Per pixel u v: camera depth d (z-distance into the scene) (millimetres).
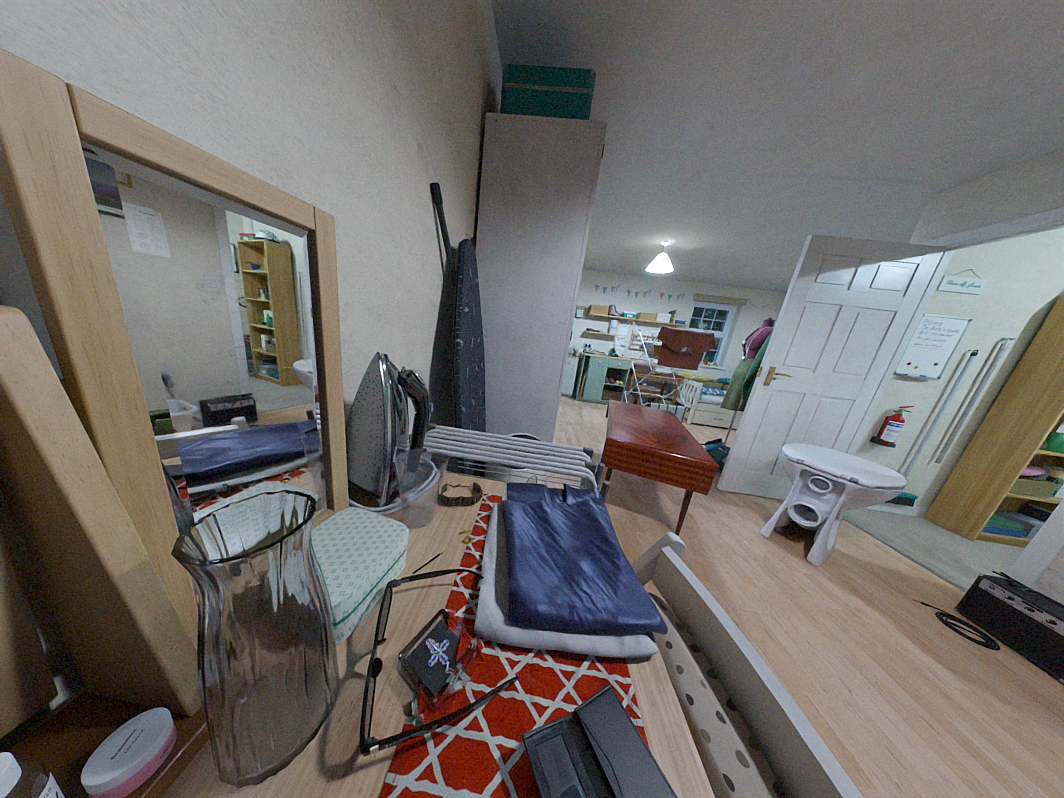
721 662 334
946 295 1783
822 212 2078
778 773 260
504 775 204
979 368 1869
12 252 179
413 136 624
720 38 1035
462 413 930
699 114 1372
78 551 166
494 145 1091
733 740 266
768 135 1444
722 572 1341
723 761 254
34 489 156
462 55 824
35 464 151
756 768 254
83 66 195
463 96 875
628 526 1594
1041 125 1207
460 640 278
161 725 181
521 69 1045
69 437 157
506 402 1360
